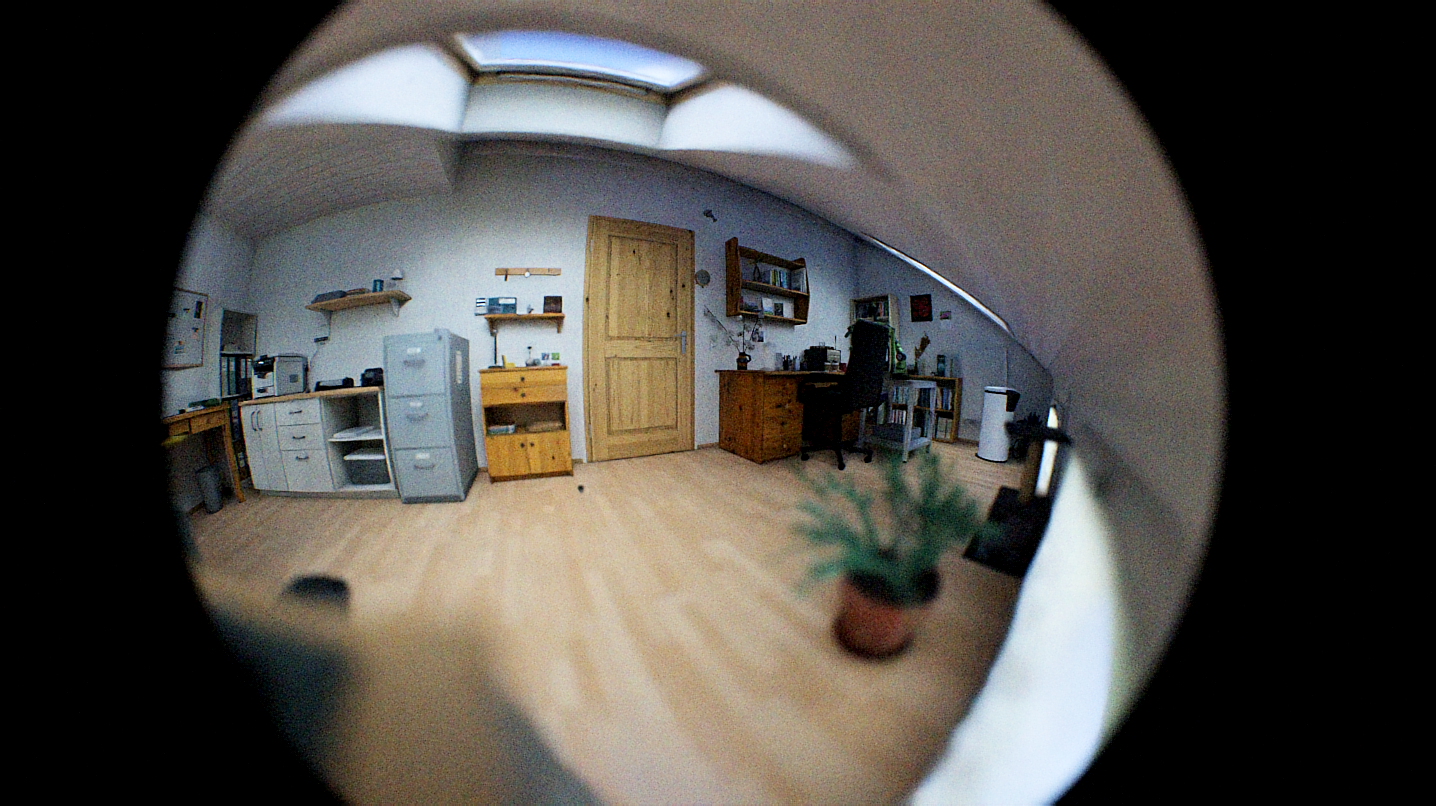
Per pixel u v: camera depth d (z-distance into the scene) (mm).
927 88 116
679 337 2727
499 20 97
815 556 1159
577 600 889
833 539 662
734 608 888
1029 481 754
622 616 837
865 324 1998
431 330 1760
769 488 1956
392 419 1248
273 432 693
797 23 108
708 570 1113
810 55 154
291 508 711
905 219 766
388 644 112
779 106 309
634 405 2602
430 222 1591
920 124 185
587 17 130
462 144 1461
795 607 866
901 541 632
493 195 1813
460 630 164
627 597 936
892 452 2618
